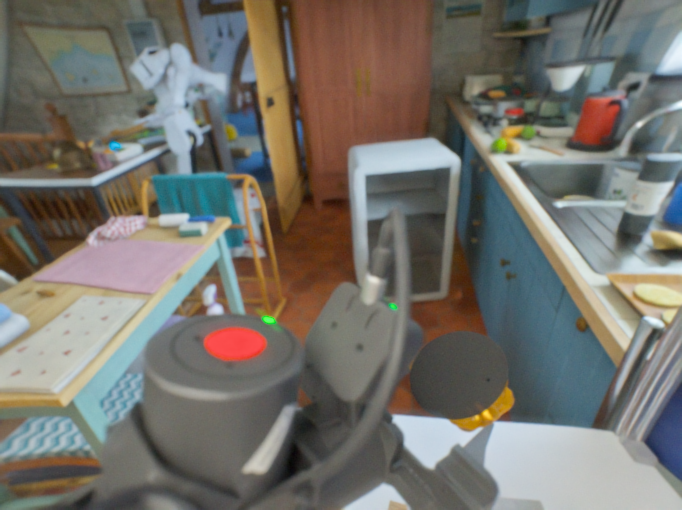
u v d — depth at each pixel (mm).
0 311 933
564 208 1111
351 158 1950
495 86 2439
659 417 502
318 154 3220
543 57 2551
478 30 2966
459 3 2894
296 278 2531
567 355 914
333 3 2624
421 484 200
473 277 2098
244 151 5389
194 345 144
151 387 124
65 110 3891
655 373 464
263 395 125
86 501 160
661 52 1505
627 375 541
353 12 2633
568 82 1678
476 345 283
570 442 540
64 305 1099
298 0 2645
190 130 2706
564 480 498
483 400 248
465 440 556
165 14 3262
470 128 2068
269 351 147
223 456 125
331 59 2818
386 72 2806
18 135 2916
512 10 2290
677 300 694
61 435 1160
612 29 1800
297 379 142
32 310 1090
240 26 7709
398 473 208
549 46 2456
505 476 506
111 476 121
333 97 2958
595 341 782
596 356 777
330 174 3321
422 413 1559
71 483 1189
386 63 2774
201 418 120
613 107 1464
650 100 1508
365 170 1761
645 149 1504
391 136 3047
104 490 147
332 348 180
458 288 2288
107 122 3886
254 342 152
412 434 572
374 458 196
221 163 3987
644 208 905
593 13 1872
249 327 164
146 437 134
